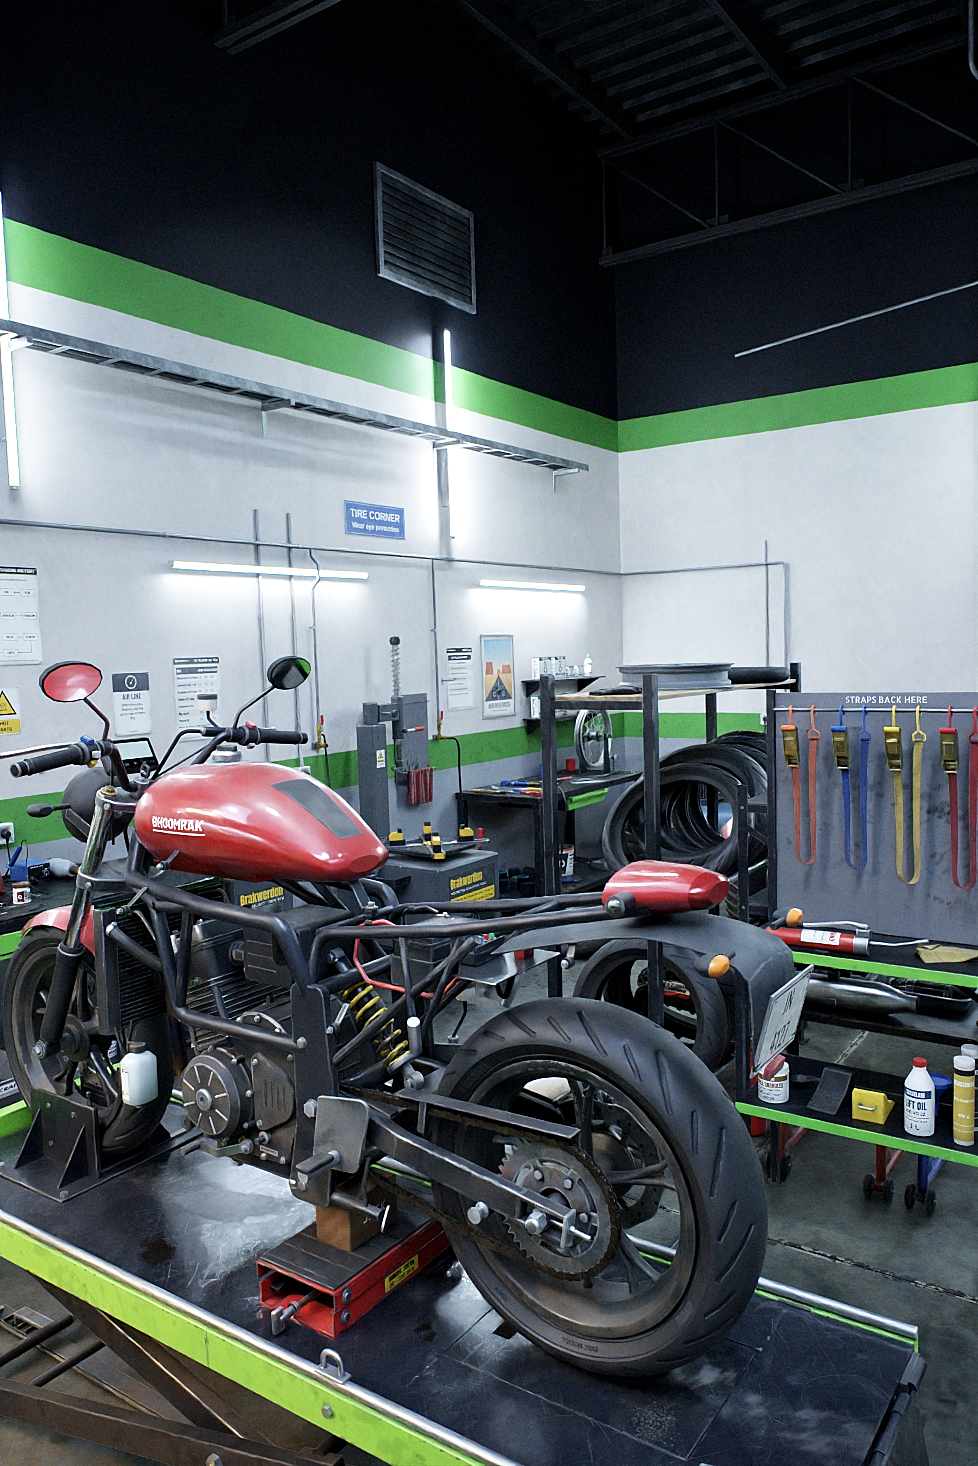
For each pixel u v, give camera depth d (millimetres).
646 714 3524
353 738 6369
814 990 3515
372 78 6380
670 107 8278
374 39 6387
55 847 4761
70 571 4793
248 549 5658
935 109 7412
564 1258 1723
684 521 8738
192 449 5339
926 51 7204
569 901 1879
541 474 8030
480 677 7434
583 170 8447
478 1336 1893
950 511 7582
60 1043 2540
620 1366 1706
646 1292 1723
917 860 3164
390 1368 1814
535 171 7874
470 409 7269
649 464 8871
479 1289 1863
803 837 3419
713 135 8324
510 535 7704
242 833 2017
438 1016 5318
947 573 7628
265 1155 2092
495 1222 1882
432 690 6990
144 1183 2484
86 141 4810
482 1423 1678
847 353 7891
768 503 8327
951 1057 4595
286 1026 2058
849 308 7855
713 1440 1627
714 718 4934
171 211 5202
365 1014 2047
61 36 4695
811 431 8090
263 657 5739
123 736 5042
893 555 7828
